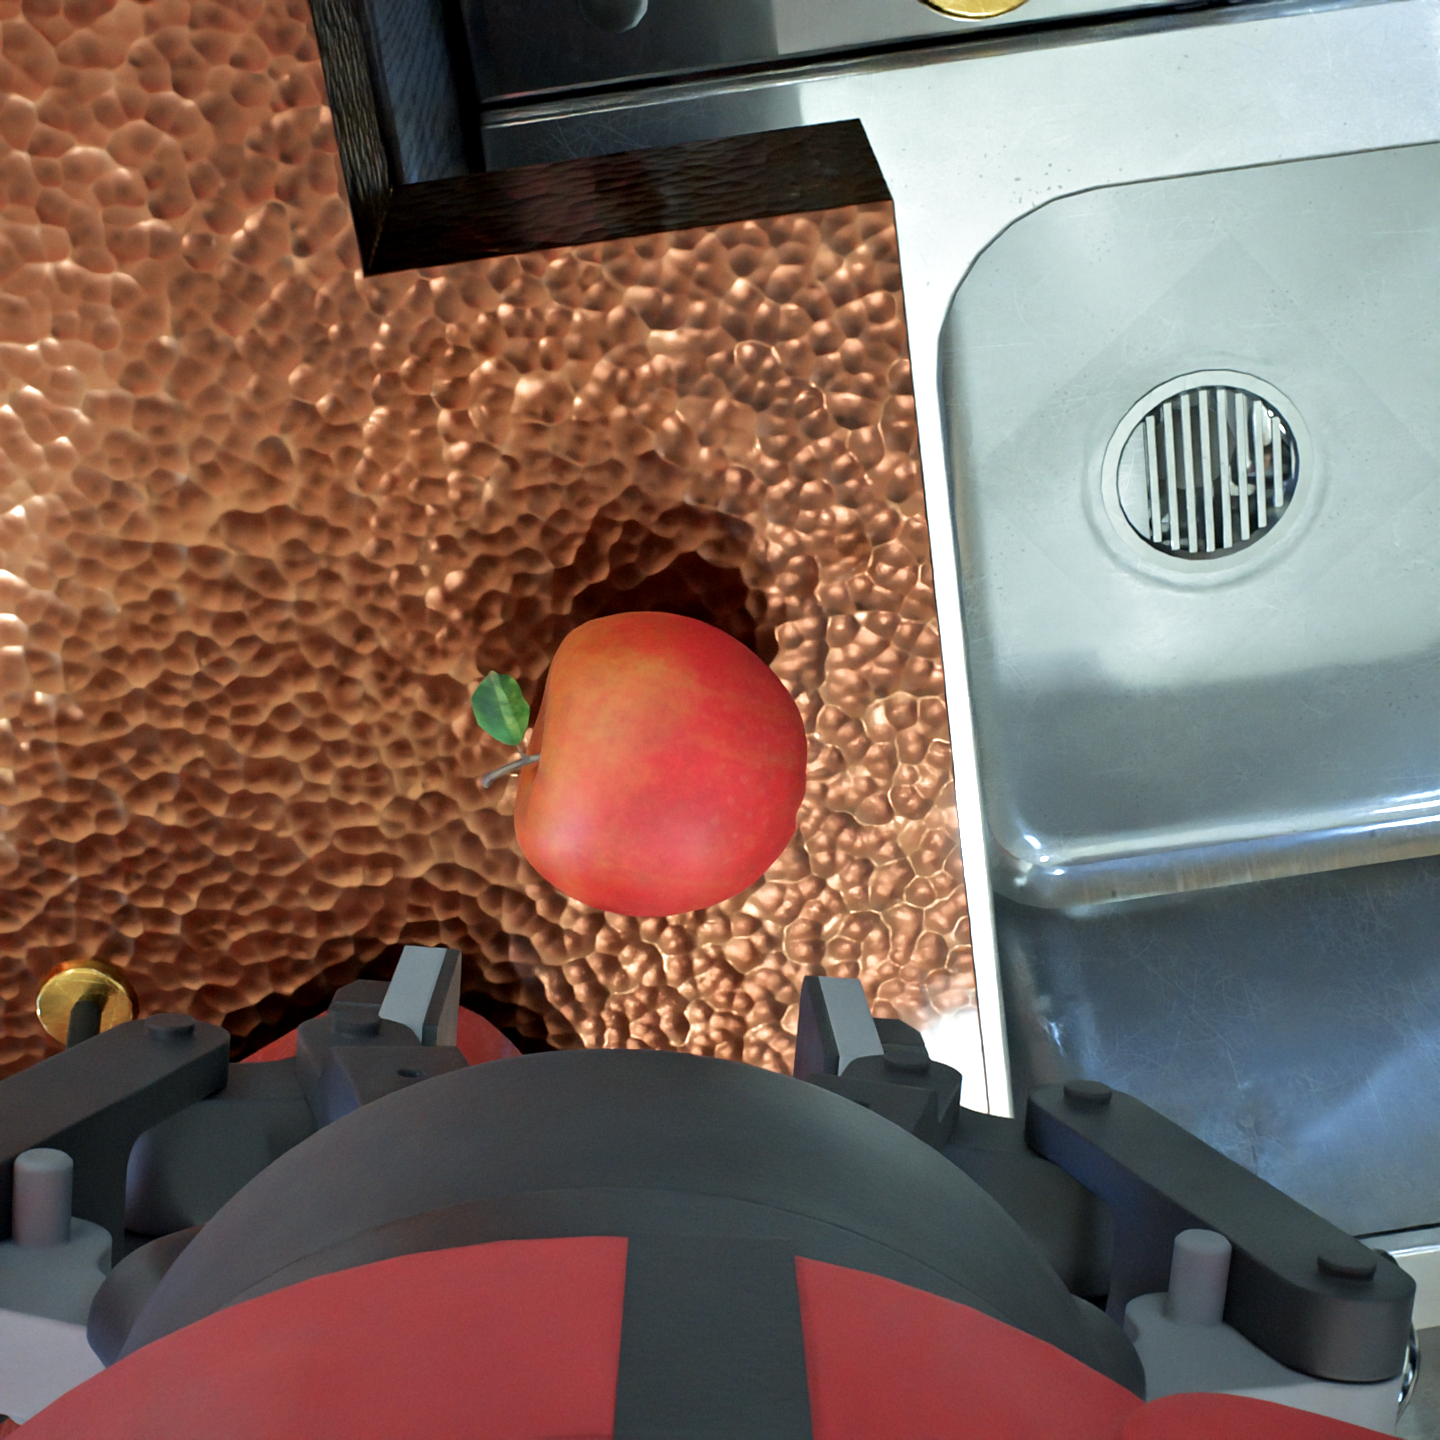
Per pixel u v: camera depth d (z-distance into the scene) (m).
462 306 0.486
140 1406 0.105
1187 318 0.992
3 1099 0.221
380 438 0.498
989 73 0.682
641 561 0.513
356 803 0.535
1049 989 1.043
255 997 0.556
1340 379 1.007
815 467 0.506
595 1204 0.136
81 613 0.512
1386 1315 0.202
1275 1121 0.954
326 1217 0.145
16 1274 0.201
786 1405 0.096
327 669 0.520
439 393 0.494
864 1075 0.253
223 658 0.518
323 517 0.505
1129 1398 0.114
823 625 0.522
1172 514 1.031
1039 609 1.046
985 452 1.013
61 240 0.476
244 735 0.526
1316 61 0.684
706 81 0.691
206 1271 0.150
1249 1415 0.111
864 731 0.534
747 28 0.690
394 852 0.541
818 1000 0.285
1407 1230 0.894
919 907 0.555
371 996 0.284
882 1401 0.100
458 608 0.516
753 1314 0.104
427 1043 0.261
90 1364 0.192
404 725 0.527
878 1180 0.152
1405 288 0.990
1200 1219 0.218
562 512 0.507
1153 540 1.036
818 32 0.692
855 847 0.547
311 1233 0.143
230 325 0.486
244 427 0.495
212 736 0.526
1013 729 1.072
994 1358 0.109
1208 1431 0.106
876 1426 0.097
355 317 0.486
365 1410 0.097
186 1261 0.160
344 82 0.489
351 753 0.530
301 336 0.487
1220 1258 0.211
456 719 0.527
